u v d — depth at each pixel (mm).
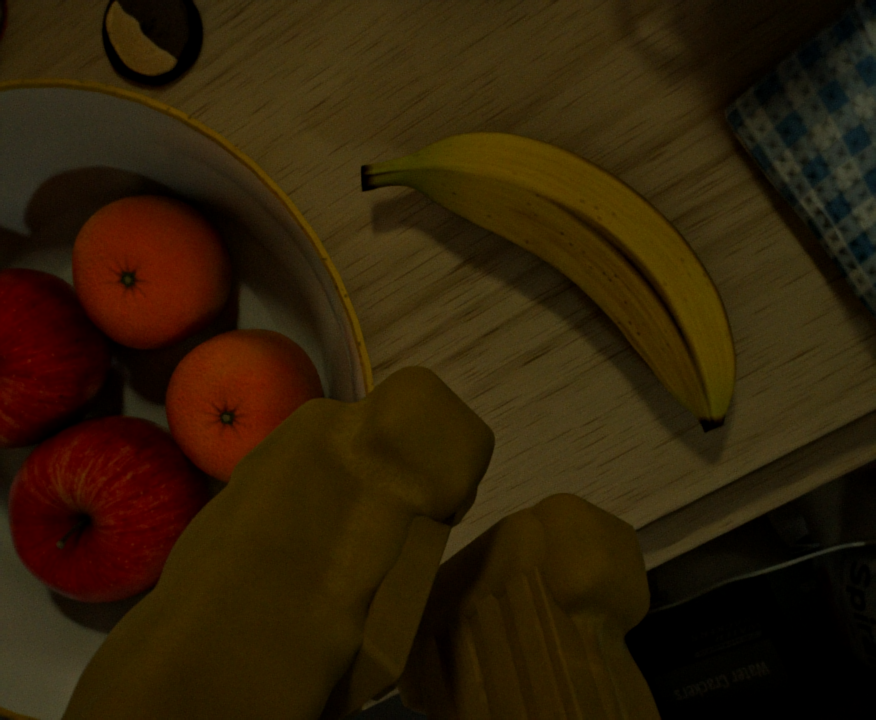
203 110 487
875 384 437
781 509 929
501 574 139
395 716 914
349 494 121
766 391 447
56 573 448
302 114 476
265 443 133
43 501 445
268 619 99
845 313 436
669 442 459
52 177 469
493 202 430
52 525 450
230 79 482
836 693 1085
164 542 450
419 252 473
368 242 477
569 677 127
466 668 137
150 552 446
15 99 419
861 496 977
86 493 440
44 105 422
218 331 487
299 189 481
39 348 444
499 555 140
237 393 440
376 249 477
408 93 464
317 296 443
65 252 498
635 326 427
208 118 487
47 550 449
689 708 1046
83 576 445
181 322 450
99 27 493
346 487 121
